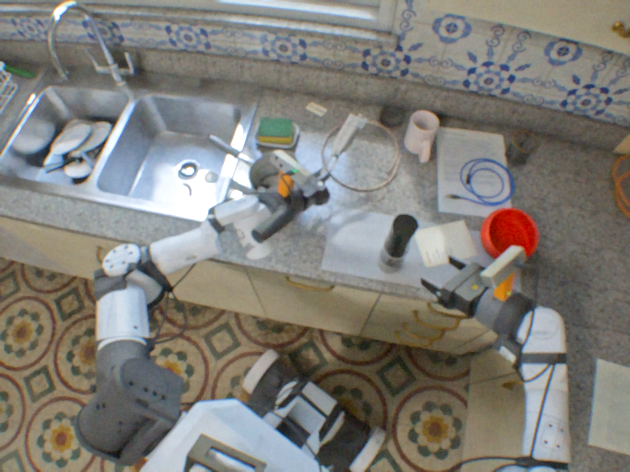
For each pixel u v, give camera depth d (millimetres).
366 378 1769
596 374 914
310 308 1462
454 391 1742
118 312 683
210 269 1275
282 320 1740
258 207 818
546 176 1157
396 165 1157
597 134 1160
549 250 1056
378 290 1013
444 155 1183
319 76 1207
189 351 1812
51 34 940
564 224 1090
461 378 1766
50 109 1352
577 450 841
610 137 1156
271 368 1583
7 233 1428
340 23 1055
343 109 1254
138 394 552
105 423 555
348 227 1079
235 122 1318
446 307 781
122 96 1303
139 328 679
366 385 1756
